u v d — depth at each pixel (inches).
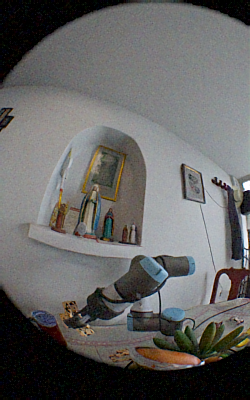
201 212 35.28
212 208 40.41
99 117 25.83
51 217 17.08
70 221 18.54
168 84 25.60
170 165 34.67
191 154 45.92
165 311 9.38
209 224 35.75
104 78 22.24
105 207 26.66
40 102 14.61
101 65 17.62
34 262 7.64
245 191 54.76
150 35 9.97
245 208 52.67
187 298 19.88
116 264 16.39
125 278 6.16
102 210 25.94
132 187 33.21
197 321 9.91
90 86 23.75
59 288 8.28
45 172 14.32
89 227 18.54
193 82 23.80
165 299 17.31
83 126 22.09
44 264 8.85
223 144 46.40
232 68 15.15
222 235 38.83
